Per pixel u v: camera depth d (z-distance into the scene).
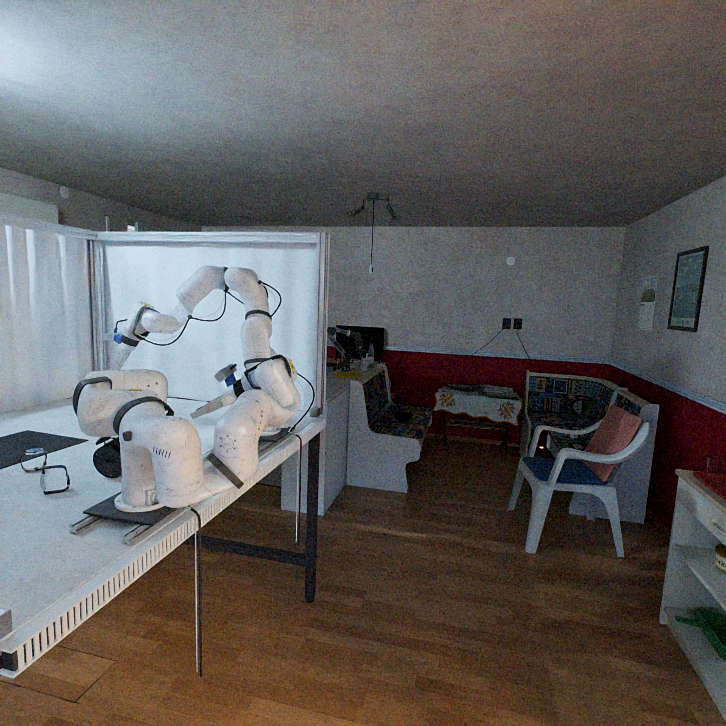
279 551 2.211
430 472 3.932
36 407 2.003
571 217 3.938
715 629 1.972
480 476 3.886
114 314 2.330
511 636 2.013
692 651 1.844
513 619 2.123
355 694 1.684
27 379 2.014
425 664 1.837
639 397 3.355
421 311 4.822
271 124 2.093
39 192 3.313
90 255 2.252
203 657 1.828
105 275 2.308
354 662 1.833
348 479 3.588
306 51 1.464
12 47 1.511
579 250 4.394
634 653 1.941
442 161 2.536
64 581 0.818
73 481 1.246
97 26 1.372
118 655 1.821
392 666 1.821
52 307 2.106
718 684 1.683
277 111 1.945
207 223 5.068
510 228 4.515
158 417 0.804
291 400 1.122
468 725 1.578
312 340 2.082
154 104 1.923
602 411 3.884
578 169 2.582
